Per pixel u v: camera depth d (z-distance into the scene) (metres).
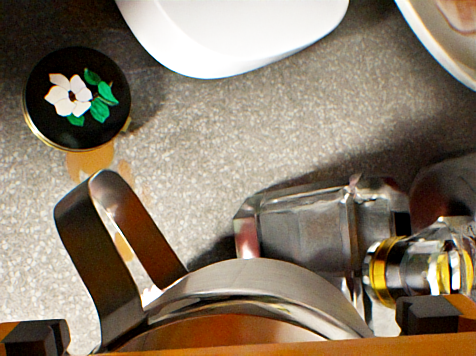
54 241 0.257
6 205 0.244
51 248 0.256
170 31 0.237
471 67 0.374
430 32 0.352
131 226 0.157
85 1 0.248
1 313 0.248
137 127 0.270
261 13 0.251
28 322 0.125
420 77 0.358
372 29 0.335
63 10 0.243
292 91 0.310
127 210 0.156
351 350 0.074
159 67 0.271
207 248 0.295
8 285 0.248
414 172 0.361
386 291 0.222
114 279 0.113
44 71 0.233
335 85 0.324
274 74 0.303
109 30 0.256
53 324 0.123
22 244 0.250
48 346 0.116
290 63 0.308
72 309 0.264
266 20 0.253
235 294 0.106
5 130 0.239
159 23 0.237
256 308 0.103
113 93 0.250
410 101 0.355
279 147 0.310
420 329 0.114
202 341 0.184
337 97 0.326
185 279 0.150
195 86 0.282
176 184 0.283
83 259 0.114
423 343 0.075
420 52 0.356
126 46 0.261
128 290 0.111
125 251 0.273
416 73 0.356
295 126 0.313
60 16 0.243
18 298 0.251
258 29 0.252
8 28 0.232
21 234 0.249
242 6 0.246
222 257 0.300
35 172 0.248
